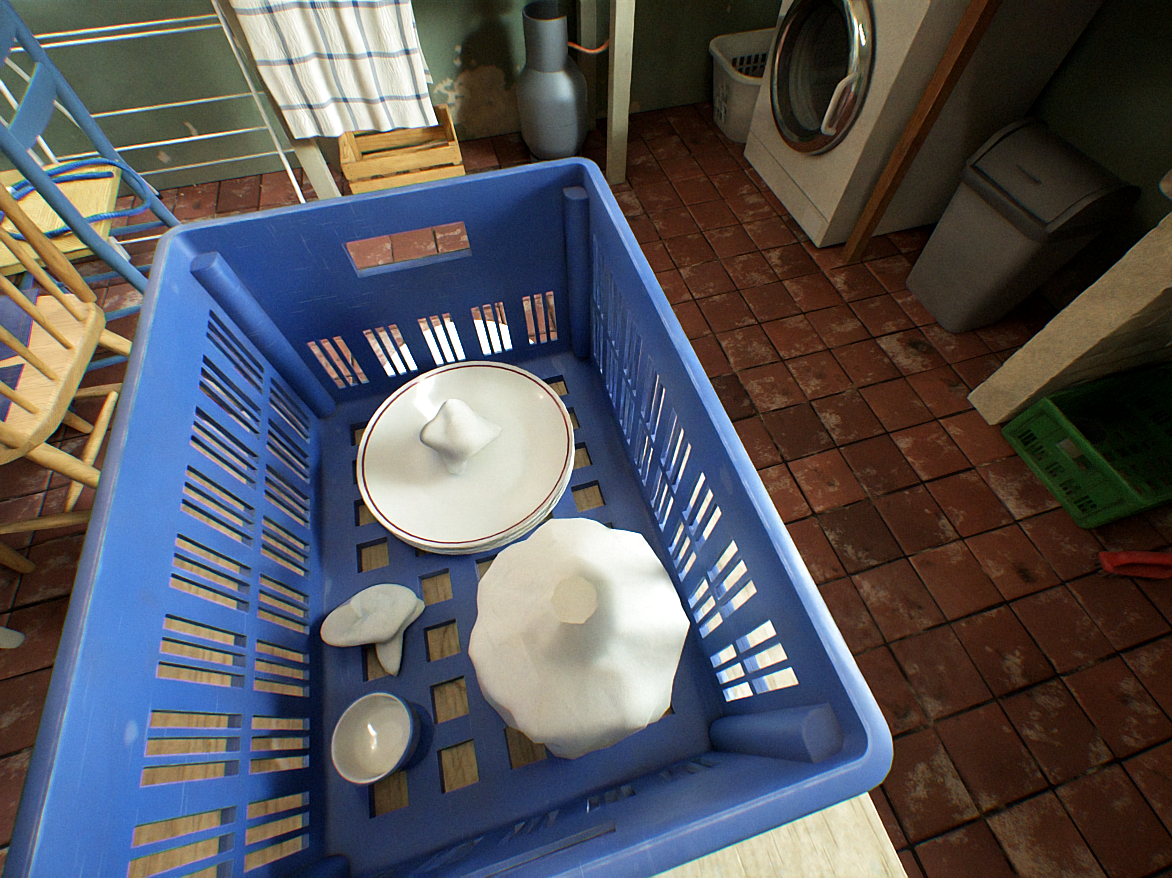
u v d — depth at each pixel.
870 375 1.475
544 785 0.343
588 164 0.368
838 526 1.233
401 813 0.336
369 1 1.259
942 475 1.310
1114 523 1.233
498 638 0.283
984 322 1.540
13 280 1.710
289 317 0.408
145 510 0.247
